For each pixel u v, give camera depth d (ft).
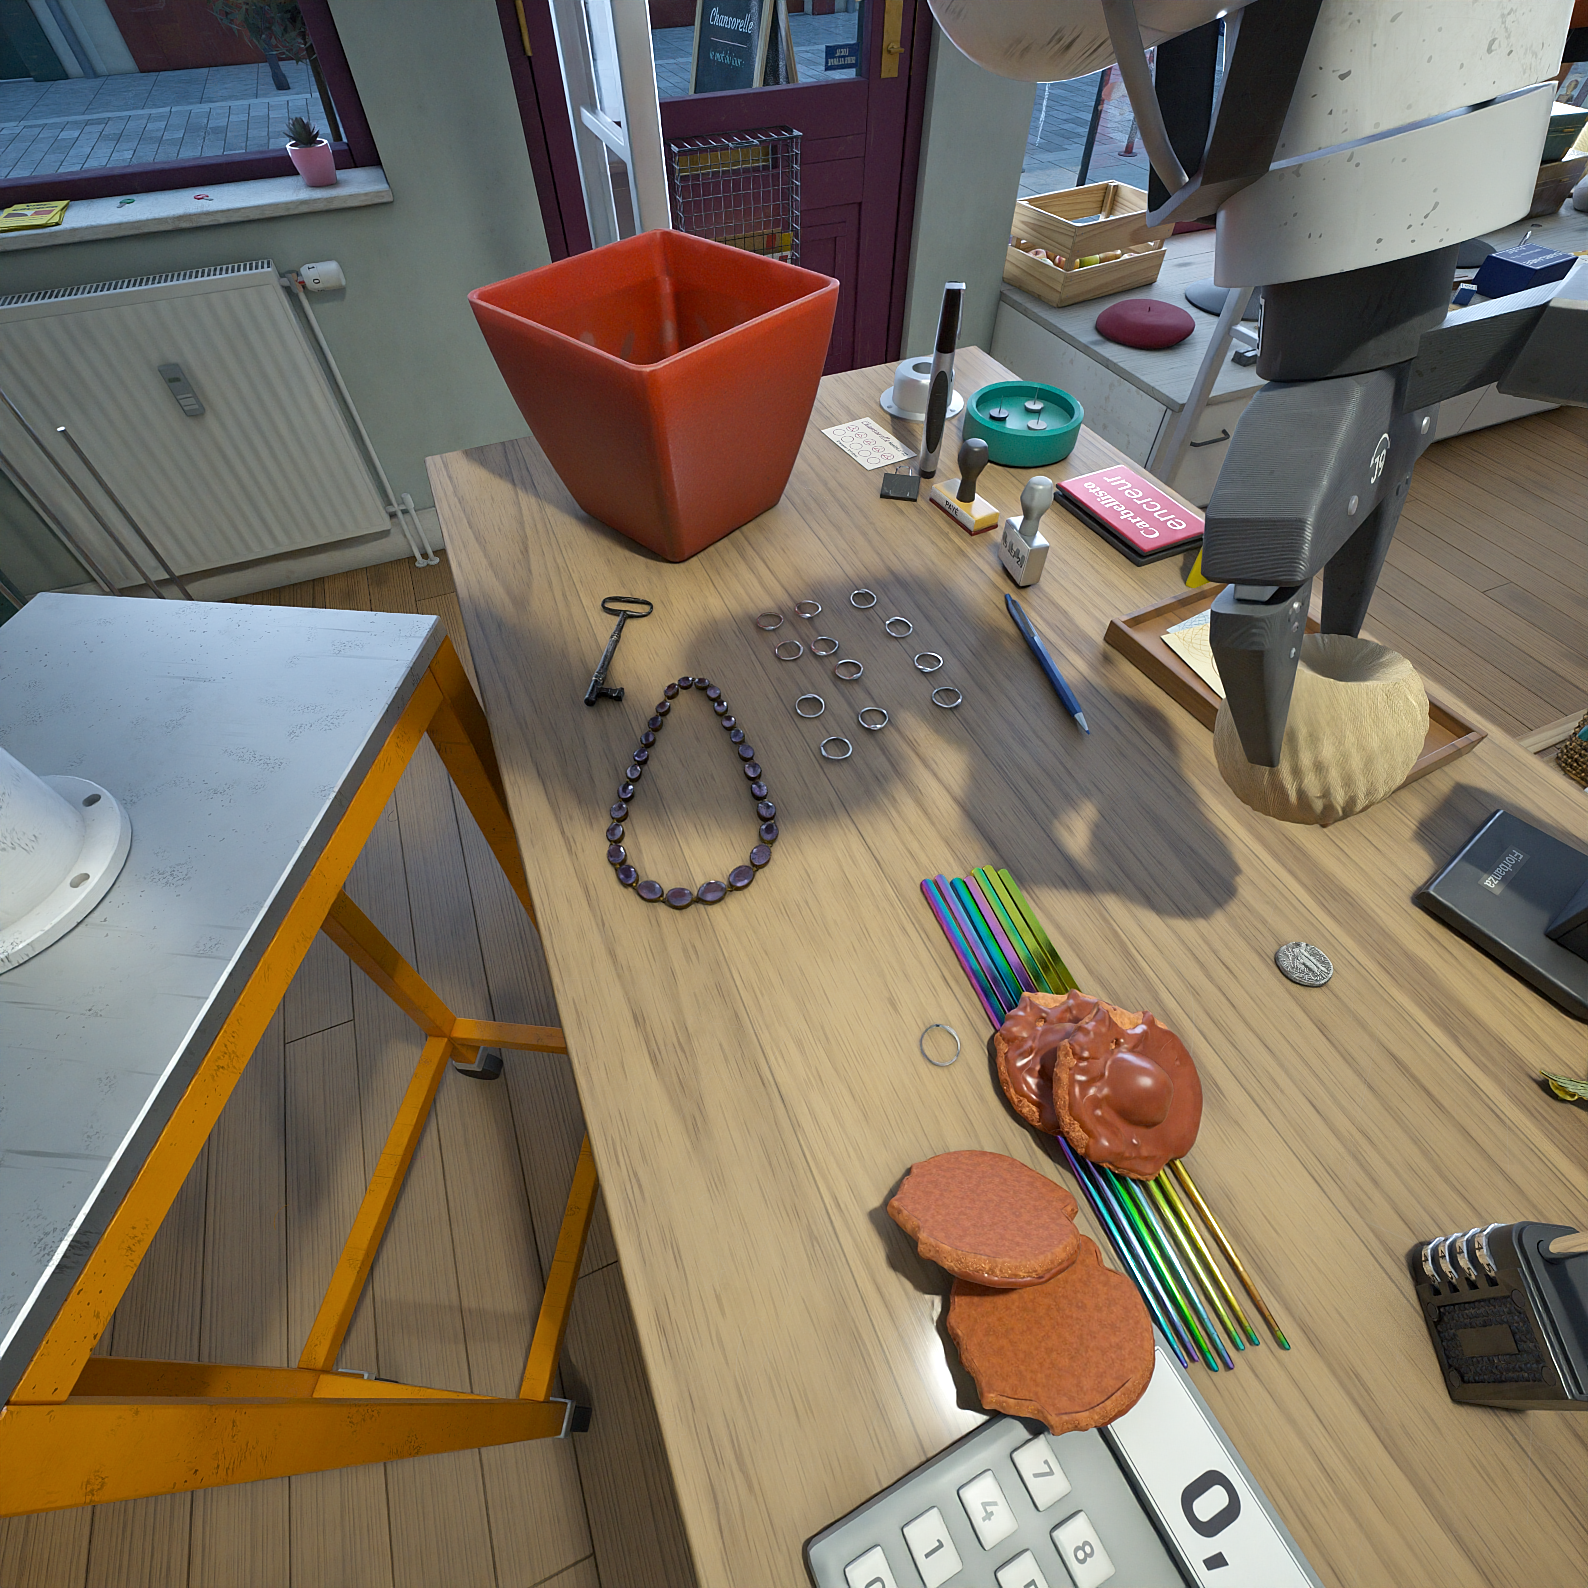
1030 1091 1.116
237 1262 3.672
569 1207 3.192
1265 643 0.791
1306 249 0.690
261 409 5.688
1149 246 7.526
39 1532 3.095
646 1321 1.001
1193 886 1.395
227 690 1.561
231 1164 3.942
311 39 5.068
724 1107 1.166
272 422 5.769
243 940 1.209
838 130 6.214
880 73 6.046
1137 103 0.607
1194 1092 1.096
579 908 1.384
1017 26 0.601
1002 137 6.600
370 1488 3.164
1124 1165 1.042
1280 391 0.778
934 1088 1.179
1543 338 0.658
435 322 5.996
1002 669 1.756
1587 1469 0.900
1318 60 0.623
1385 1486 0.893
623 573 2.000
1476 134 0.614
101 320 5.003
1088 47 0.598
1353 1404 0.939
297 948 1.333
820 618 1.876
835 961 1.313
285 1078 4.216
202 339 5.266
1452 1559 0.855
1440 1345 0.963
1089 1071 1.050
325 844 1.378
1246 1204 1.076
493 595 1.950
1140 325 6.668
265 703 1.536
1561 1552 0.857
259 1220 3.782
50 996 1.155
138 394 5.340
